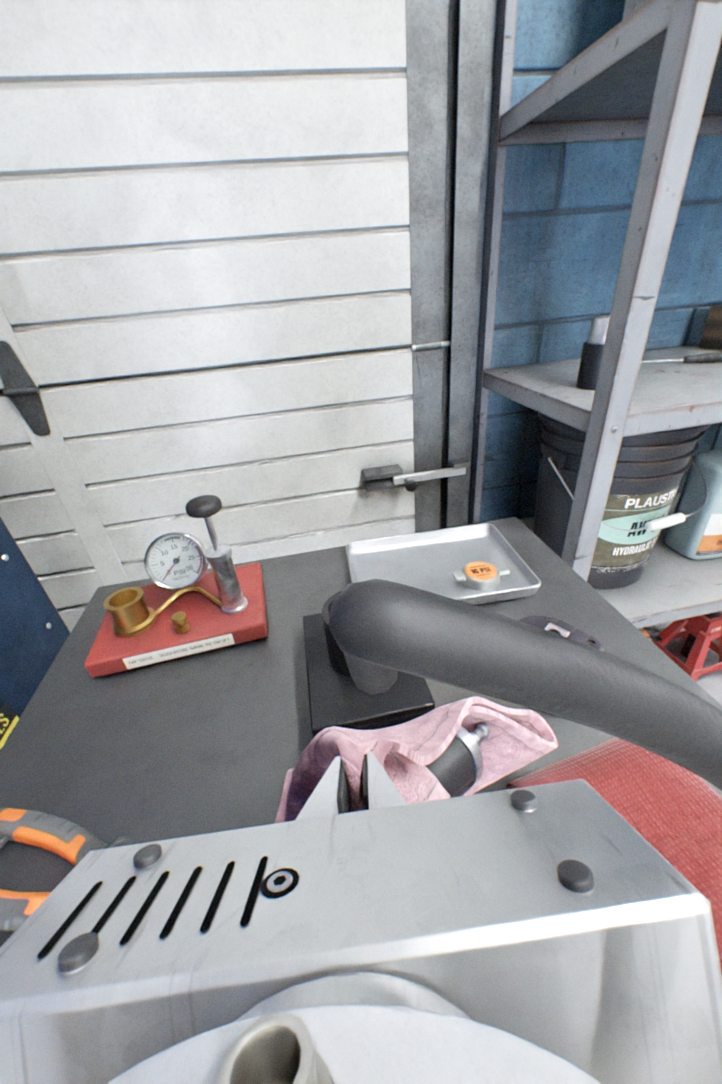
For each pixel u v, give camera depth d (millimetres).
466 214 765
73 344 775
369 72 673
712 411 642
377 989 64
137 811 351
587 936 68
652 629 1466
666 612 868
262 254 761
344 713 365
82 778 380
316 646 436
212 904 81
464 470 999
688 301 1013
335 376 890
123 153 663
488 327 951
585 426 660
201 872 91
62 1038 66
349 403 930
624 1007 67
